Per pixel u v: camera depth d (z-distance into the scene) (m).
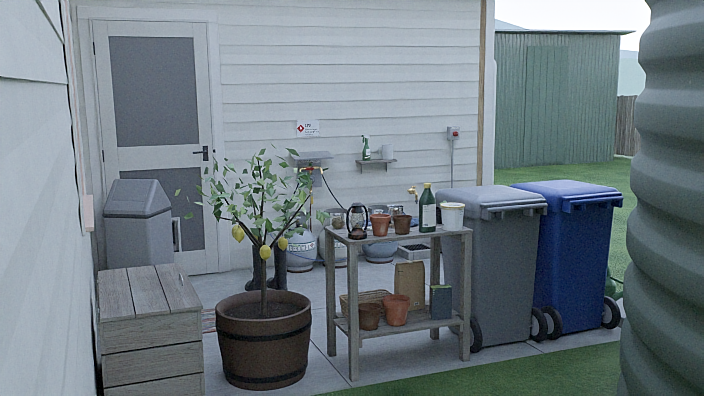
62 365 1.072
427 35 5.861
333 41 5.566
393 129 5.890
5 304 0.568
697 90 2.177
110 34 4.923
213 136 5.306
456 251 3.916
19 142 0.777
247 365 3.341
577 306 4.041
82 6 4.850
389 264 5.695
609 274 4.571
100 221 5.134
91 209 3.180
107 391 3.006
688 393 2.280
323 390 3.375
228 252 5.529
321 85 5.595
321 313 4.503
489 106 6.177
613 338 4.011
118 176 5.104
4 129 0.656
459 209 3.519
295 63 5.480
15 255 0.658
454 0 5.897
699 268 2.151
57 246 1.188
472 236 3.724
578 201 3.801
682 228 2.280
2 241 0.541
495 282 3.798
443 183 6.161
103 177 5.067
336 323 3.636
